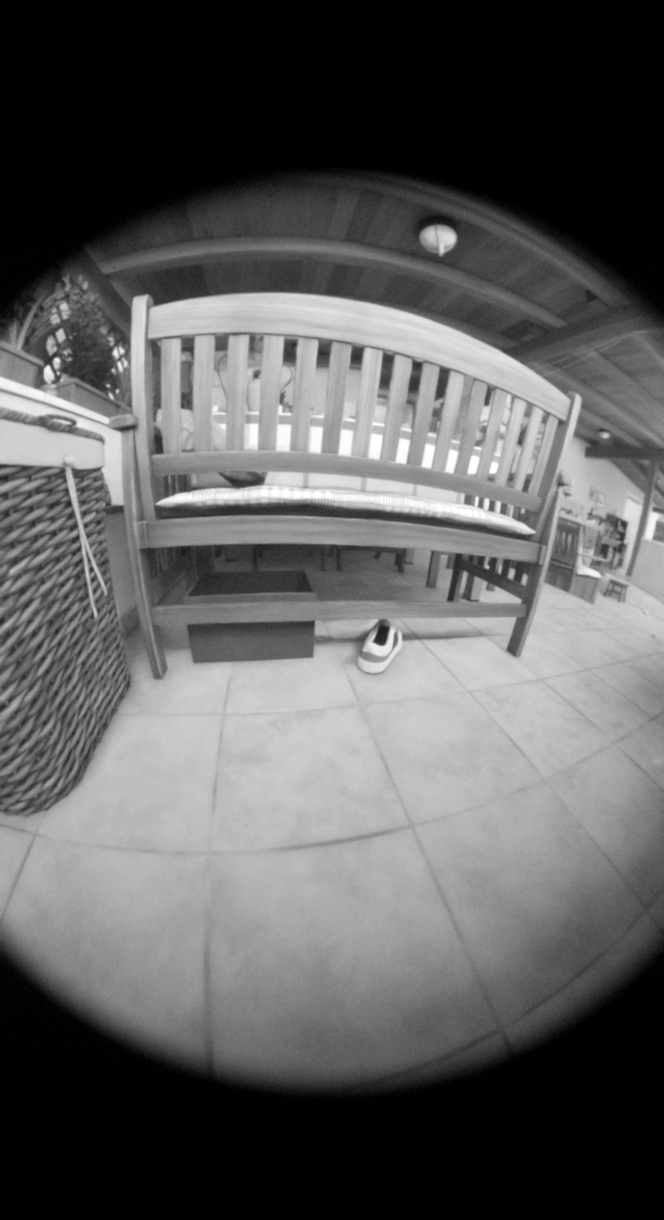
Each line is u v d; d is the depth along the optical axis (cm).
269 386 47.9
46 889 21.3
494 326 161.0
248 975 20.1
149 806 38.9
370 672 80.8
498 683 79.6
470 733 60.7
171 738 53.5
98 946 18.0
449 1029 14.1
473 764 52.5
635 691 74.9
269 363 44.8
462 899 29.2
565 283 82.0
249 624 78.3
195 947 21.9
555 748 54.8
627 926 18.4
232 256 86.5
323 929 26.3
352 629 107.4
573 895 25.8
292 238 83.3
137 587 59.3
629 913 19.9
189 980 18.1
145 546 56.3
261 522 61.1
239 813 41.1
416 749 56.5
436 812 43.0
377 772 51.1
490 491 70.0
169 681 70.7
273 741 56.6
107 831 32.9
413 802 45.0
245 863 33.7
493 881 30.9
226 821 39.5
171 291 112.5
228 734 56.9
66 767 36.1
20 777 27.6
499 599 160.4
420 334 43.6
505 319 146.2
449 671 84.7
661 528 325.1
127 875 27.9
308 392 50.1
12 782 26.7
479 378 50.5
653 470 305.9
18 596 27.6
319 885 31.9
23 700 28.6
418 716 66.0
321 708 67.1
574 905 24.4
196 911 26.1
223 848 35.2
